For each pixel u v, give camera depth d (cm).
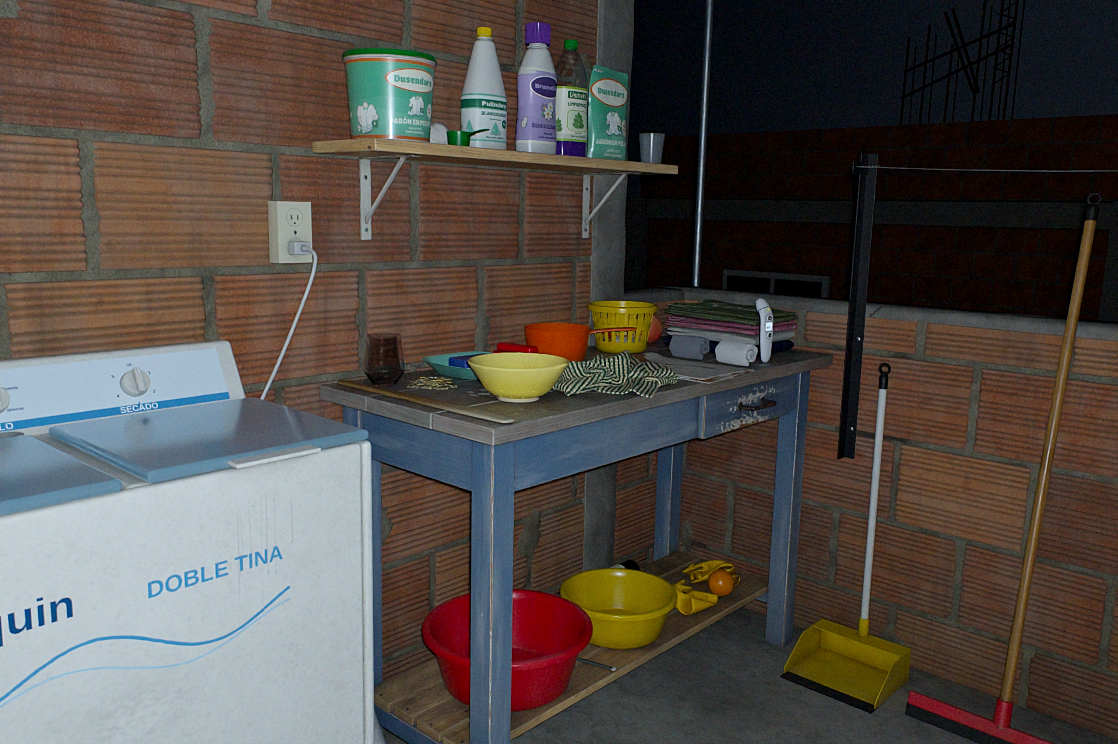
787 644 248.5
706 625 225.7
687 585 246.2
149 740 111.4
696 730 206.2
